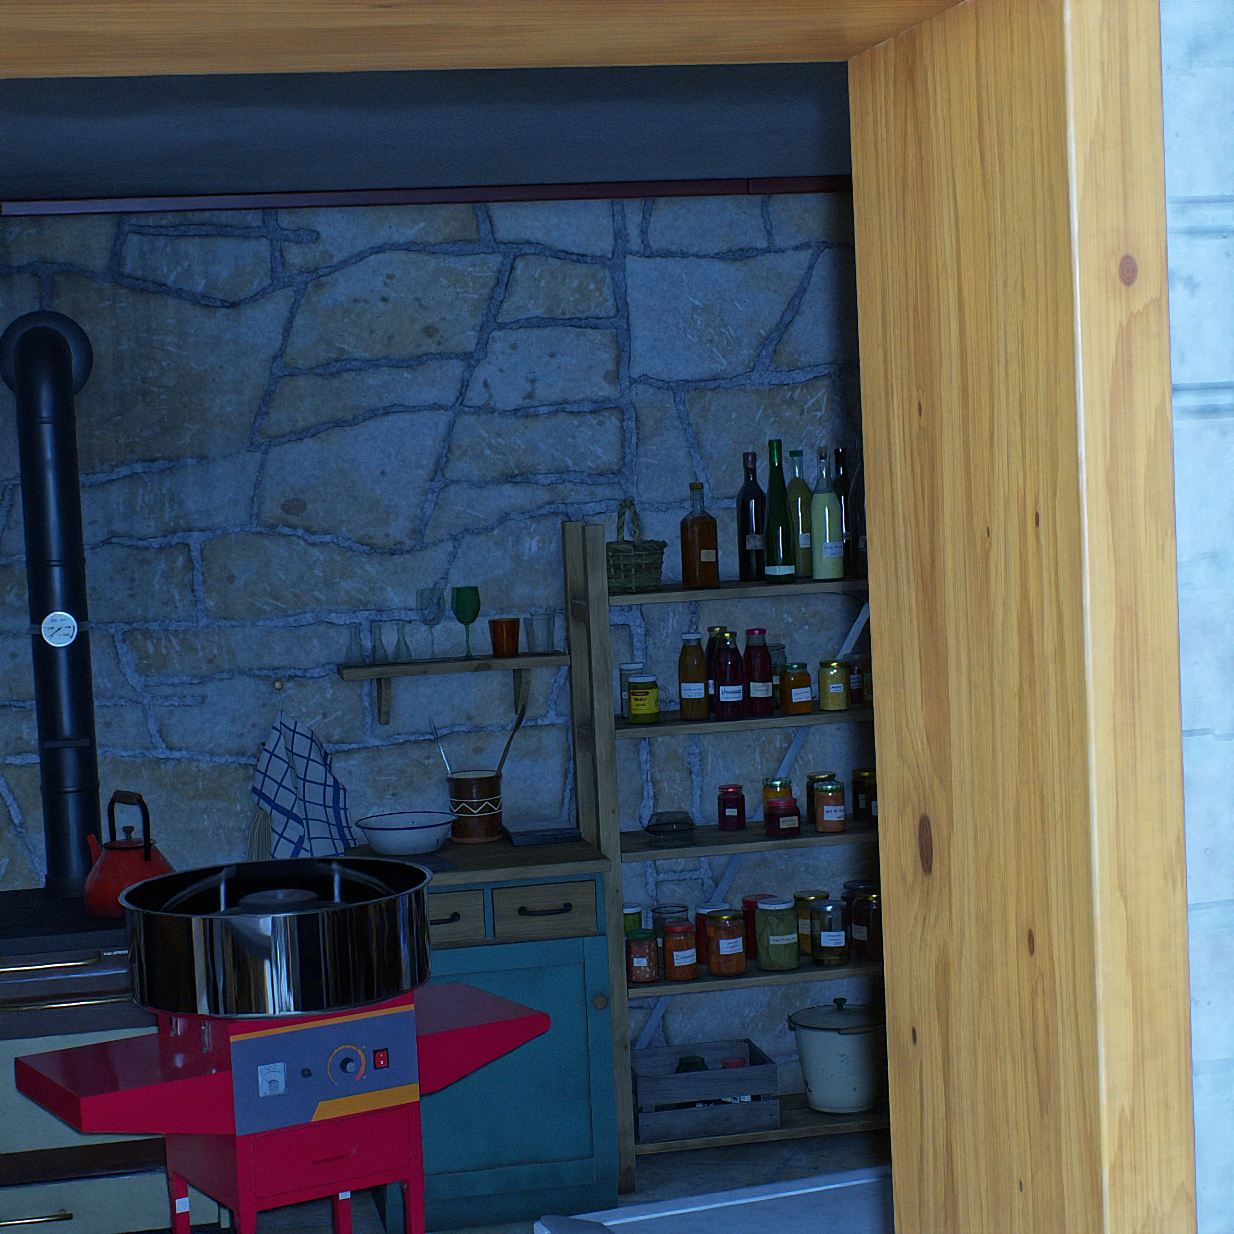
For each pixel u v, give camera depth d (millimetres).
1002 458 1207
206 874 4433
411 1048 4193
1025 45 1145
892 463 1375
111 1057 4153
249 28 1194
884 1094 6103
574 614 5872
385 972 4080
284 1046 4077
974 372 1238
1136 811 1129
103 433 5731
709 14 1218
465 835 5834
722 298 5999
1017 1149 1247
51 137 4523
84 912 5209
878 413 1394
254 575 5820
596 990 5569
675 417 5997
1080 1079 1158
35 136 4497
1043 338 1146
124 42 1218
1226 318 1136
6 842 5749
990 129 1195
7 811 5747
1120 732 1125
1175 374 1132
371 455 5856
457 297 5873
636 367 5970
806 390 6055
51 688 5364
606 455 5967
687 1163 5995
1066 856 1158
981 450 1235
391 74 3921
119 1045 4233
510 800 5977
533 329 5913
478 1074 5537
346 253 5815
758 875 6111
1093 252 1107
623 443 5975
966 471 1258
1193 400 1135
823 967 5876
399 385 5859
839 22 1263
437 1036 4217
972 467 1249
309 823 5827
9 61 1261
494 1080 5545
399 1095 4186
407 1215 4223
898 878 1411
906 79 1311
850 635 6101
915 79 1297
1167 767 1130
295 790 5802
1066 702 1146
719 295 5997
